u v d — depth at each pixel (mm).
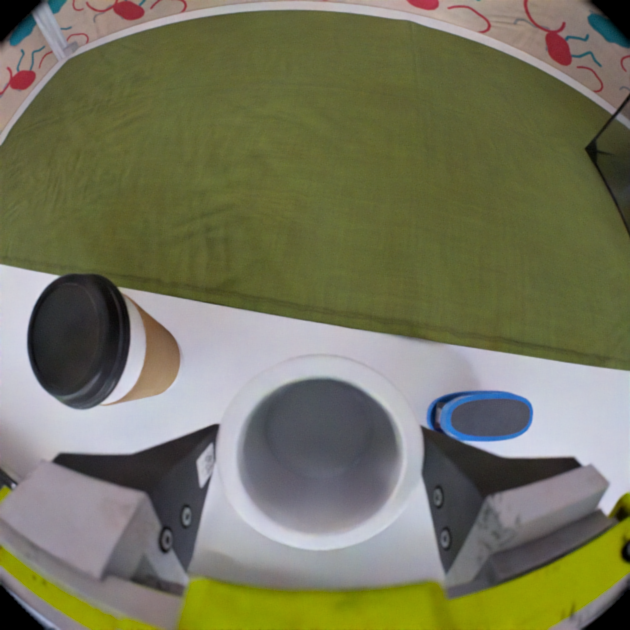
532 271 230
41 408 206
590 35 204
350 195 245
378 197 244
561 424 201
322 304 225
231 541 186
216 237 238
